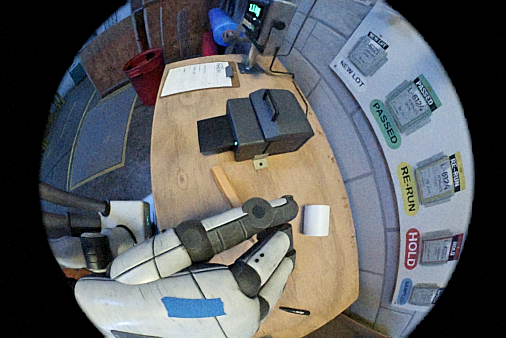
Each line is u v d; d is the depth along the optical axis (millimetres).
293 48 470
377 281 286
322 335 319
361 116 324
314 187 418
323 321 294
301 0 209
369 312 259
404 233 210
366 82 243
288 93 326
